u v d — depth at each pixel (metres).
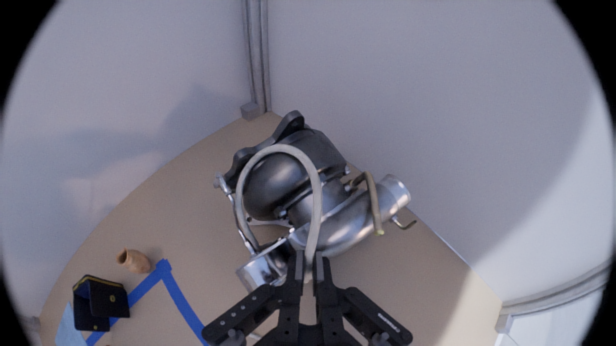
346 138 0.369
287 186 0.185
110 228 0.271
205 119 0.394
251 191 0.199
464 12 0.083
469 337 0.201
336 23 0.208
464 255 0.290
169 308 0.220
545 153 0.091
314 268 0.140
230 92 0.395
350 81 0.272
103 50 0.109
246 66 0.373
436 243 0.316
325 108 0.355
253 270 0.191
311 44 0.266
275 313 0.242
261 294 0.109
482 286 0.259
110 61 0.135
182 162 0.382
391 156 0.313
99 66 0.122
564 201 0.075
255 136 0.436
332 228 0.175
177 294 0.235
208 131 0.425
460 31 0.105
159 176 0.357
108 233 0.264
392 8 0.140
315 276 0.129
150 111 0.268
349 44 0.223
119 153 0.255
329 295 0.112
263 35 0.303
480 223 0.229
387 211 0.181
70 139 0.137
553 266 0.099
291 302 0.105
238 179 0.223
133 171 0.308
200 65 0.288
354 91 0.281
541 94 0.065
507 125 0.127
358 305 0.103
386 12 0.150
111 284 0.185
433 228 0.327
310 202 0.208
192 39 0.232
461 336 0.206
